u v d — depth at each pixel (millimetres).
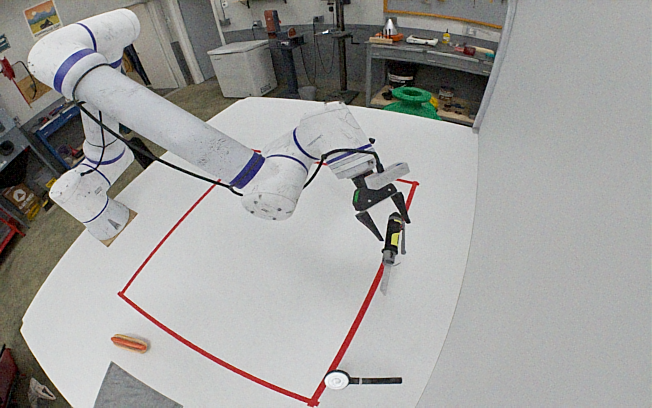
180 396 405
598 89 196
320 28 2403
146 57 3383
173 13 2609
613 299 123
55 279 617
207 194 881
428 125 1119
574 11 203
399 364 473
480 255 557
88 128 519
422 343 505
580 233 213
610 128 179
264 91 3023
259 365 484
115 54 368
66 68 233
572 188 254
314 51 2716
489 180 698
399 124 1129
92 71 269
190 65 3516
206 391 425
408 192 835
